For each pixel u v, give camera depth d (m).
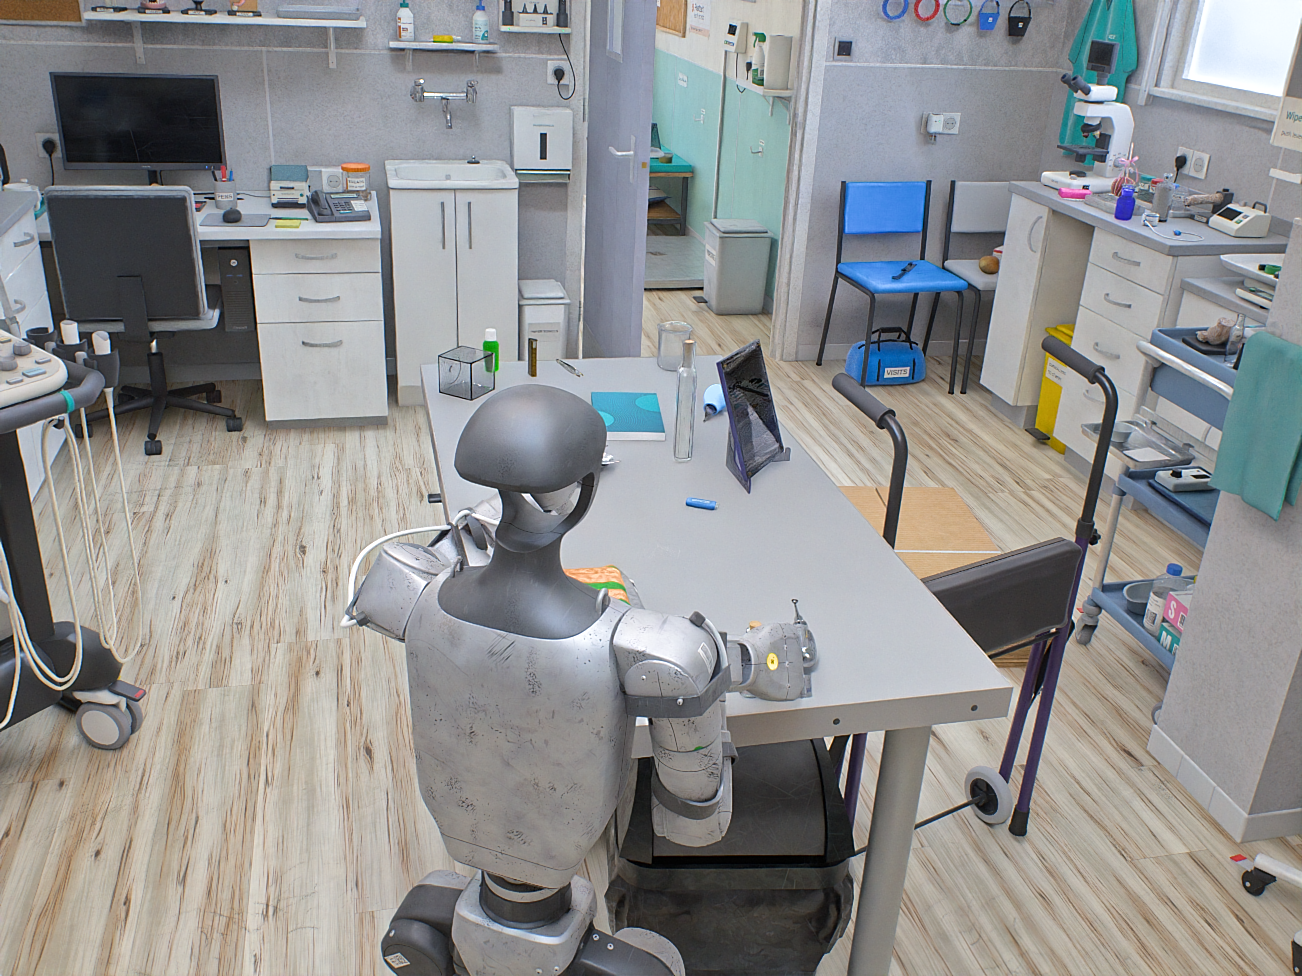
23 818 2.406
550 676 1.034
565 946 1.195
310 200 4.132
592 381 2.417
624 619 1.063
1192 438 2.717
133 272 3.765
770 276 5.878
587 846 1.115
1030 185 4.399
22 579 2.397
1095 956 2.207
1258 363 2.253
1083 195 4.153
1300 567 2.305
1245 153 3.949
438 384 2.360
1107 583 3.126
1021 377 4.525
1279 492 2.238
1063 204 4.123
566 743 1.057
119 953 2.107
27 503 2.363
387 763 2.616
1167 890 2.372
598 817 1.104
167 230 3.725
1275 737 2.404
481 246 4.303
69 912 2.187
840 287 5.155
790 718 1.423
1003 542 3.733
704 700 1.040
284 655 2.978
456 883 1.333
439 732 1.103
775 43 5.310
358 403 4.241
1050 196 4.219
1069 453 4.322
